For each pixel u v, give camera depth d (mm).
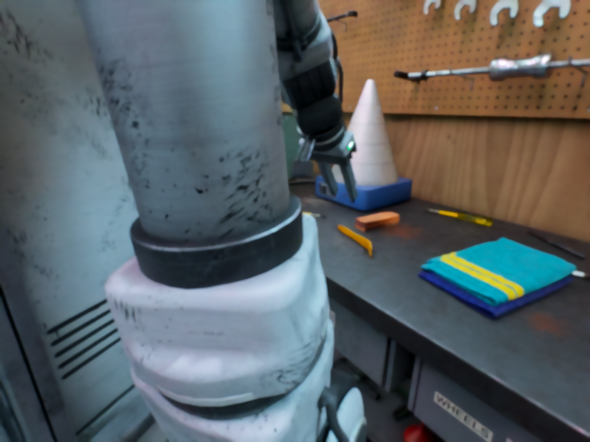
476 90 913
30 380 203
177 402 132
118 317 123
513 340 449
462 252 645
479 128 951
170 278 115
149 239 118
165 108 95
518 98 836
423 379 513
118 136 109
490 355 421
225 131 102
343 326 653
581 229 807
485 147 948
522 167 882
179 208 108
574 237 821
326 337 160
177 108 96
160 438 289
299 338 122
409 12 1025
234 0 92
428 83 1021
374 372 605
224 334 117
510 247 670
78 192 239
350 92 1287
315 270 155
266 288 112
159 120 97
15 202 204
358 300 556
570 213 818
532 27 784
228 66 96
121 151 113
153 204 111
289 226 125
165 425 165
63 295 240
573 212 813
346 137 476
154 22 87
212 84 96
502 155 916
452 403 477
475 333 462
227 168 106
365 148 1001
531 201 881
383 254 707
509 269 579
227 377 116
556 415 340
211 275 113
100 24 90
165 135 99
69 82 222
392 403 1118
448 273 574
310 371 144
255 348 117
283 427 129
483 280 541
